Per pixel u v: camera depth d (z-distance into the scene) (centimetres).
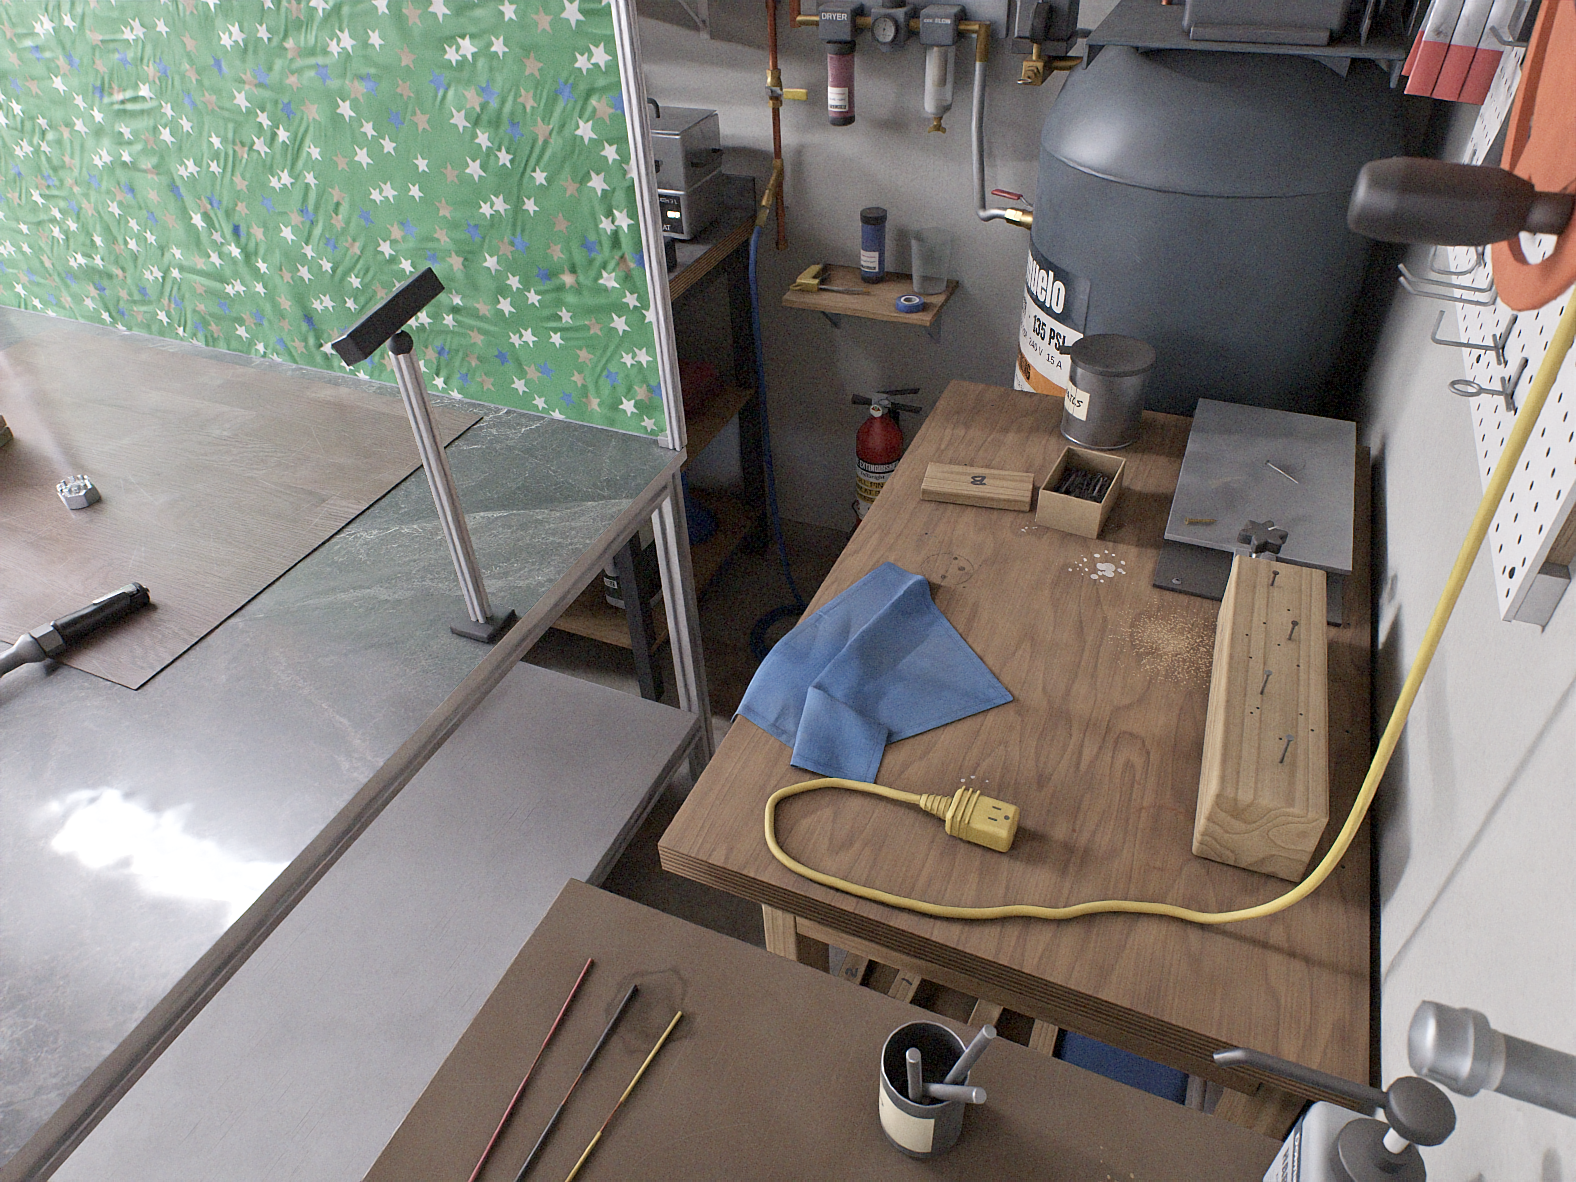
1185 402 155.2
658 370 158.8
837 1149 68.5
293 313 185.0
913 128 199.1
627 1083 72.5
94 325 211.9
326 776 114.3
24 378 193.5
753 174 218.0
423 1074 146.2
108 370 194.7
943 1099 66.7
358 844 177.9
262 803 111.6
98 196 187.5
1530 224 34.3
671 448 164.7
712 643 249.0
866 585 121.6
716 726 227.8
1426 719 86.5
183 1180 136.3
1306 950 83.4
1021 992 84.9
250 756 117.1
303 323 185.5
